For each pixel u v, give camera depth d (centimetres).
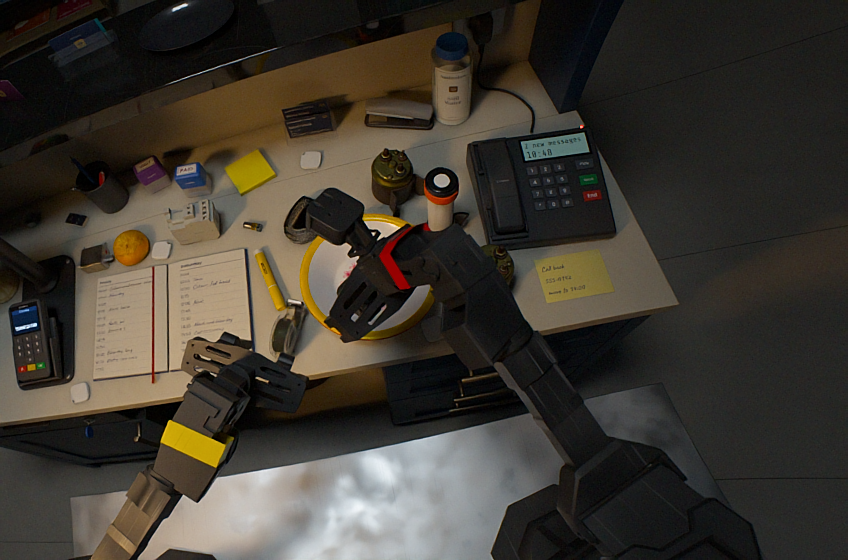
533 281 71.4
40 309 102.9
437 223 74.6
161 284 100.9
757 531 96.8
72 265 112.6
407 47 82.4
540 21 73.3
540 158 71.2
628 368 116.9
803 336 103.7
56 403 103.3
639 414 70.8
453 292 41.8
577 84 70.6
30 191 121.8
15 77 93.2
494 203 71.5
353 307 52.7
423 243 48.0
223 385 57.5
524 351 40.5
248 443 160.2
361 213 50.3
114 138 106.4
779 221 112.1
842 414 97.6
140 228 108.7
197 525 99.5
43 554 177.6
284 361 64.7
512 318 40.5
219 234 98.3
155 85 75.6
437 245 41.7
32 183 119.0
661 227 122.8
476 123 83.4
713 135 124.1
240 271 94.3
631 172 130.6
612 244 67.1
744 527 34.3
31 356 103.2
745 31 129.4
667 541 36.2
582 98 143.7
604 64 143.6
